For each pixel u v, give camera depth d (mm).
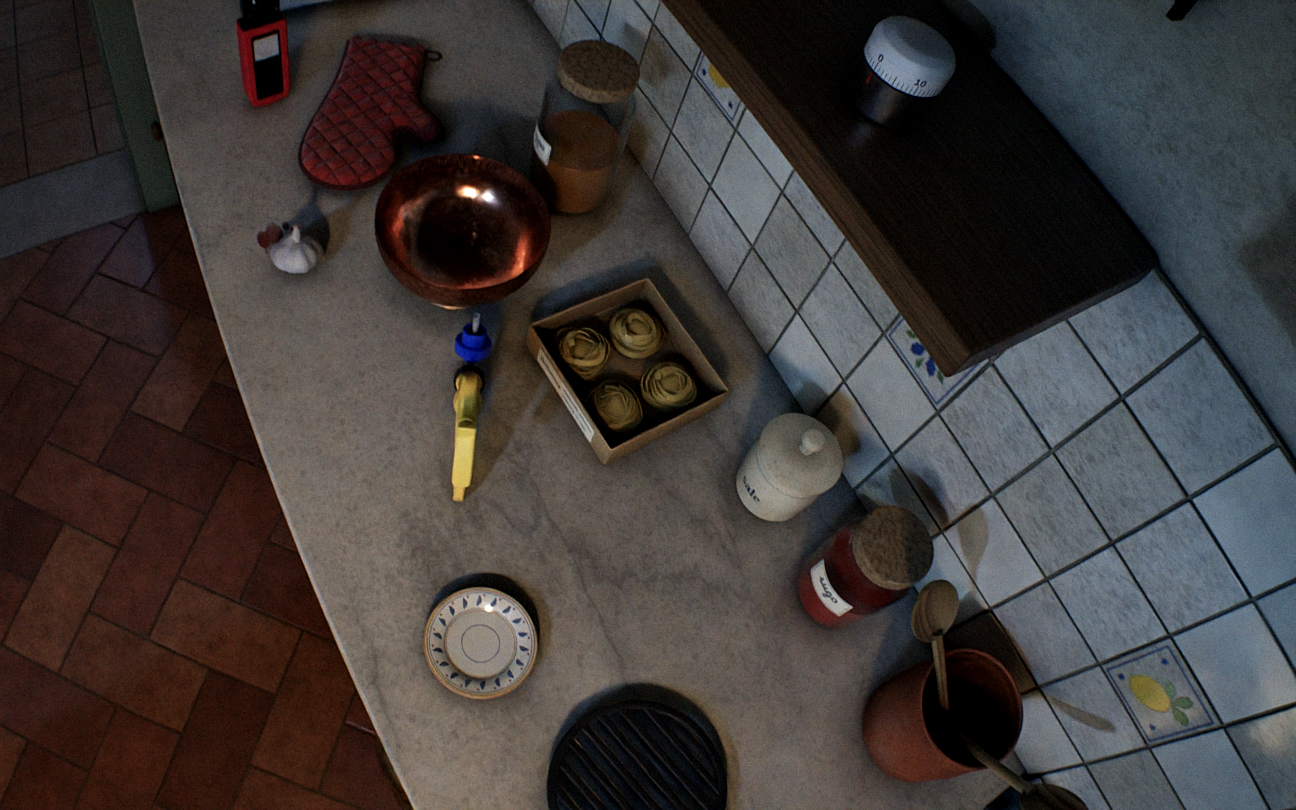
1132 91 590
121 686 1463
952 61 550
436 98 1194
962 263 537
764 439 936
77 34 2202
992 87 655
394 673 810
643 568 936
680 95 1084
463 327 936
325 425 915
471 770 784
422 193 1034
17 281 1790
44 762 1344
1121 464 701
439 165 1022
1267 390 571
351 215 1058
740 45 588
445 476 926
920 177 568
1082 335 698
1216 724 675
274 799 1454
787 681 914
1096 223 605
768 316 1085
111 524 1607
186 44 1128
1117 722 783
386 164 1084
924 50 541
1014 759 932
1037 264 559
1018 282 544
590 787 806
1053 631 830
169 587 1585
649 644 895
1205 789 701
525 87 1250
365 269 1025
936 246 538
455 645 834
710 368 1040
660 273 1141
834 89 591
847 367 988
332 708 1571
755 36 598
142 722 1444
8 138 1966
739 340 1121
